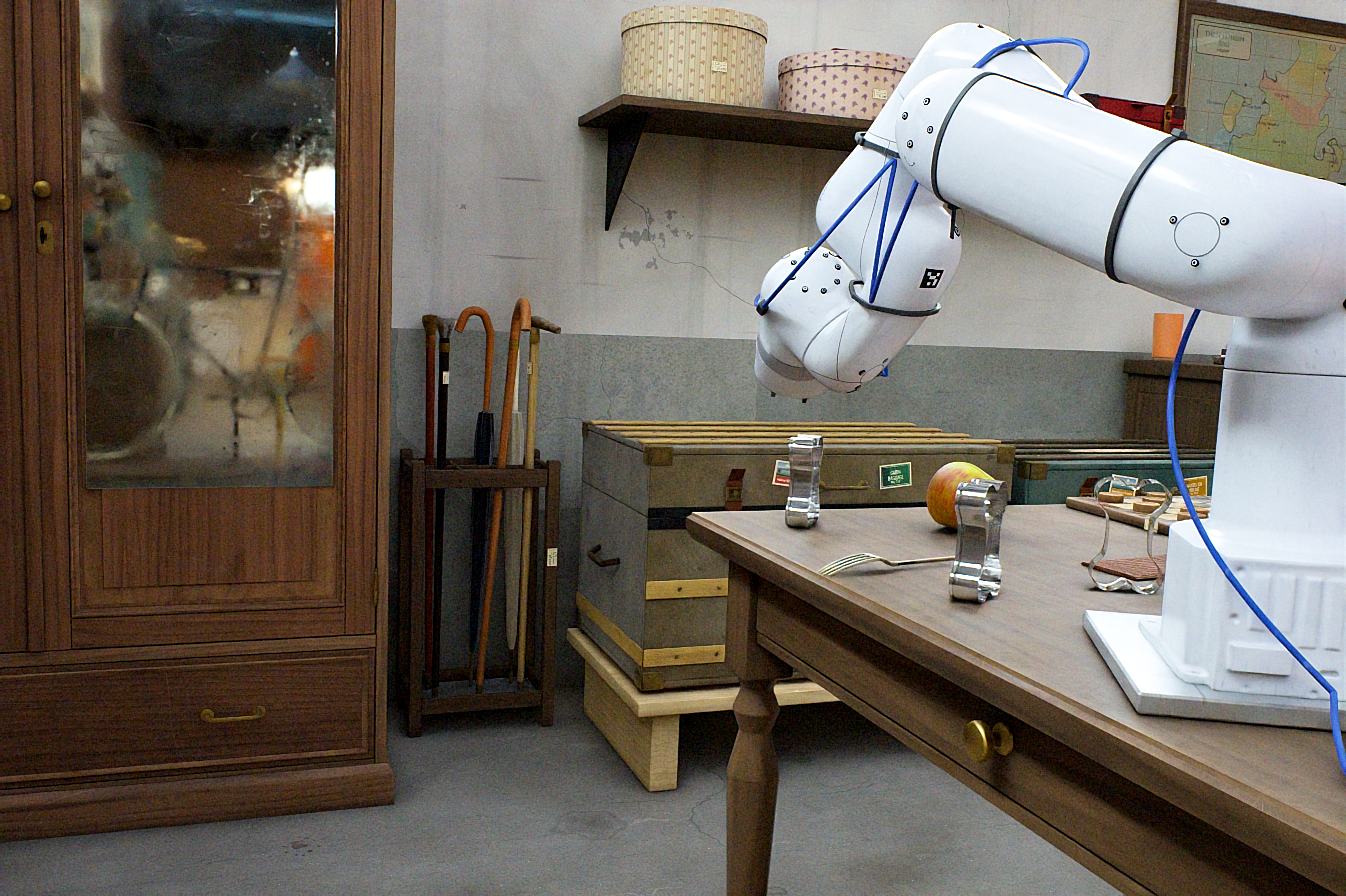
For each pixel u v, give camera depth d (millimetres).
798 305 956
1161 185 613
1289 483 664
